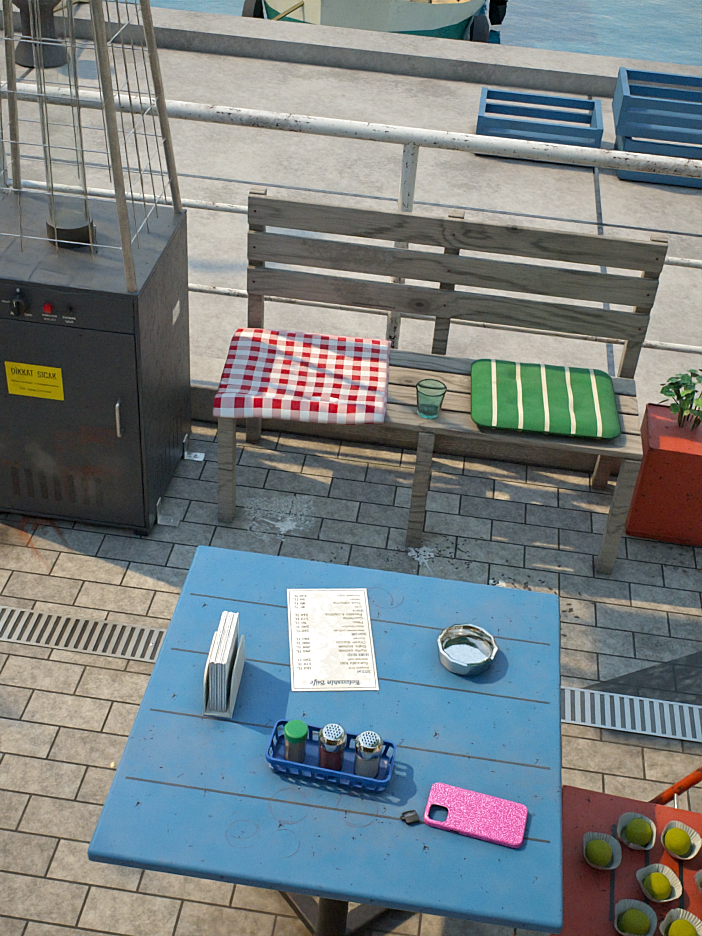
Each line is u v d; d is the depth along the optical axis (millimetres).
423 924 2482
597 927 2001
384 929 2467
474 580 3337
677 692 3048
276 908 2489
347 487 3634
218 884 2525
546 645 2124
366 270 3336
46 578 3231
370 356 3416
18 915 2438
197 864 1724
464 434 3172
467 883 1729
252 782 1845
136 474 3243
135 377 3047
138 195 3490
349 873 1729
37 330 3000
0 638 3039
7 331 3014
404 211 3393
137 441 3173
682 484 3391
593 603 3292
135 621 3124
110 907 2466
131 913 2458
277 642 2086
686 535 3497
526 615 2182
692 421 3463
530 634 2143
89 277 2951
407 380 3343
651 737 2925
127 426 3147
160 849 1740
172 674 2011
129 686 2945
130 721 2858
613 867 2073
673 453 3332
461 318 3388
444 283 3348
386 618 2151
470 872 1743
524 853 1775
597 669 3095
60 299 2935
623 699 3016
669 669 3111
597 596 3318
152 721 1928
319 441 3813
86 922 2436
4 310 2977
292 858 1743
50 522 3413
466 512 3575
